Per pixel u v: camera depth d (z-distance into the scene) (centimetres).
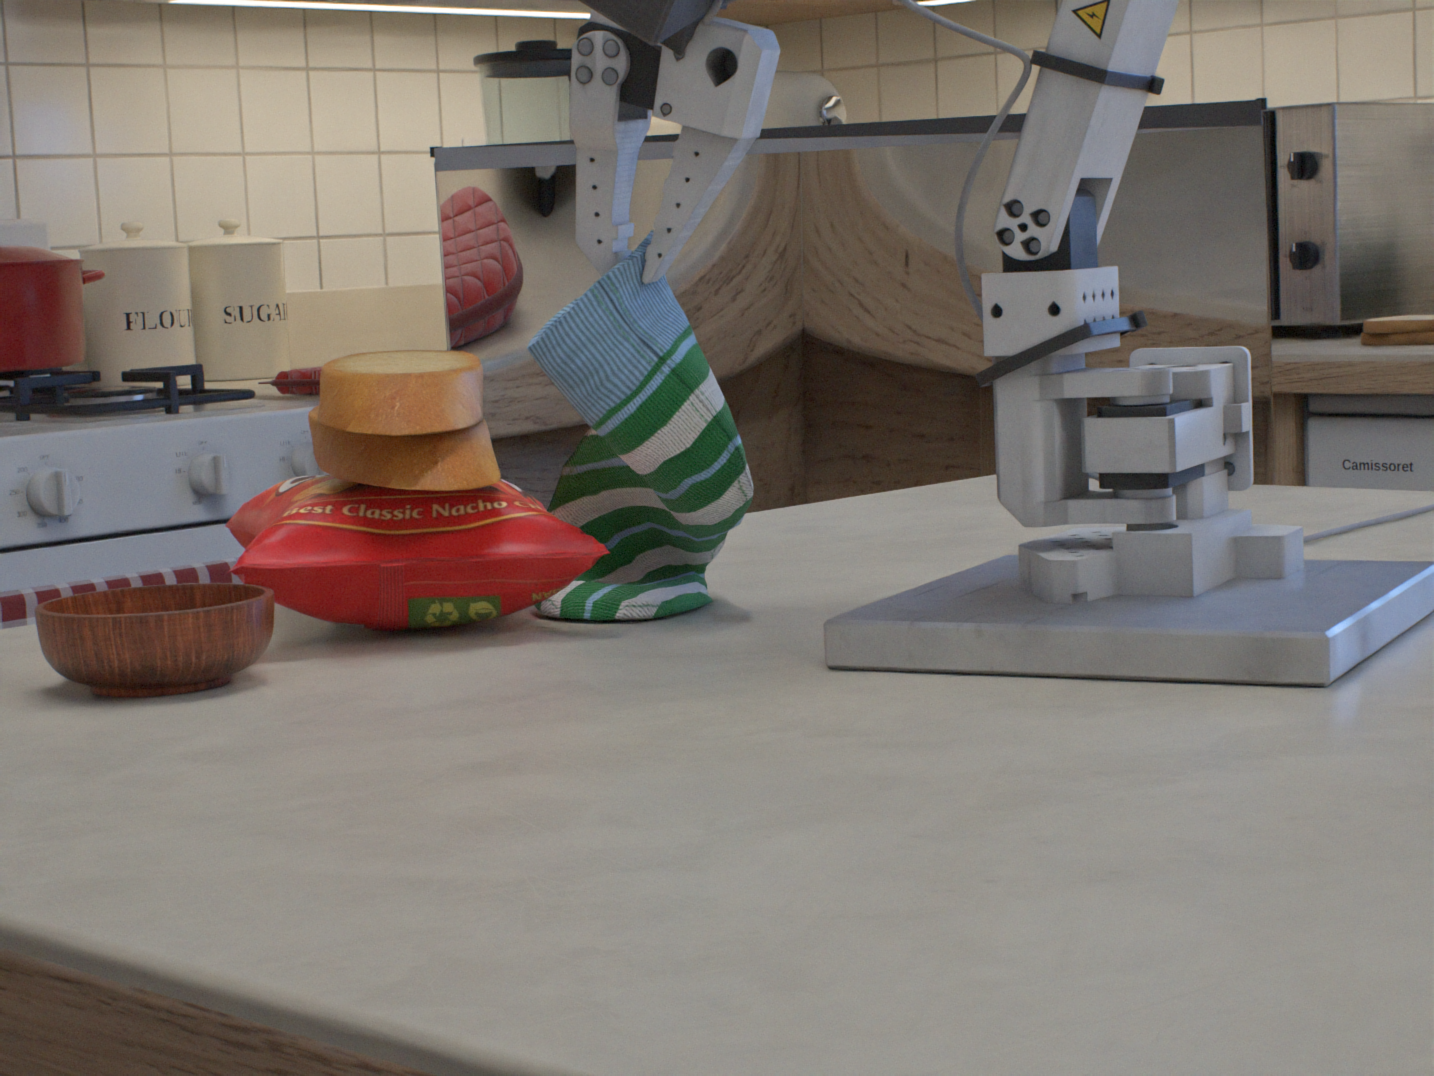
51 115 309.0
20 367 270.5
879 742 74.2
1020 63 363.0
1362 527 118.0
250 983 52.7
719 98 93.8
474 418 97.3
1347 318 289.7
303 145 335.3
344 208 340.5
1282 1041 45.9
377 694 86.2
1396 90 323.7
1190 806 64.4
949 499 139.4
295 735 79.5
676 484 98.2
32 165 307.4
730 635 95.4
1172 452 87.8
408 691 86.5
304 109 335.2
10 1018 58.7
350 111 340.4
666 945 53.9
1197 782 67.1
